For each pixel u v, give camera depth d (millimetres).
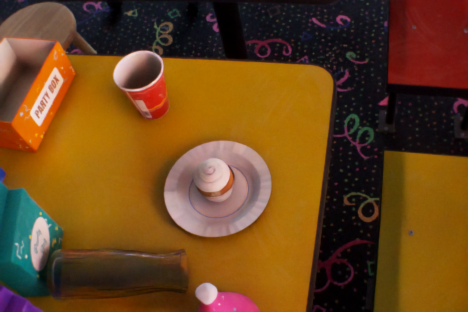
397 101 1840
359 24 2060
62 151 996
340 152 1764
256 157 912
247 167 914
